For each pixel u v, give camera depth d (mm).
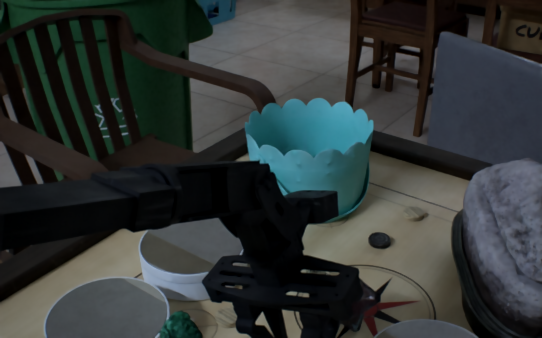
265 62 3541
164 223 398
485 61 1432
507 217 663
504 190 692
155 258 743
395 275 776
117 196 364
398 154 1051
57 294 746
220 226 804
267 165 498
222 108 2946
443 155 1026
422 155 1028
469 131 1536
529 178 680
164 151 1611
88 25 1513
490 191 709
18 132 1189
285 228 510
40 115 1435
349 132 966
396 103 2984
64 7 1672
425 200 935
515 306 615
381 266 793
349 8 4674
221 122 2801
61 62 1791
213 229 798
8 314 711
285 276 536
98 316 651
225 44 3865
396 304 726
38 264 771
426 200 935
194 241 775
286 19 4390
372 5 3119
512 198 676
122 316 651
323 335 545
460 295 738
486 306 664
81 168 1078
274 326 601
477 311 665
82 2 1669
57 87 1472
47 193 341
